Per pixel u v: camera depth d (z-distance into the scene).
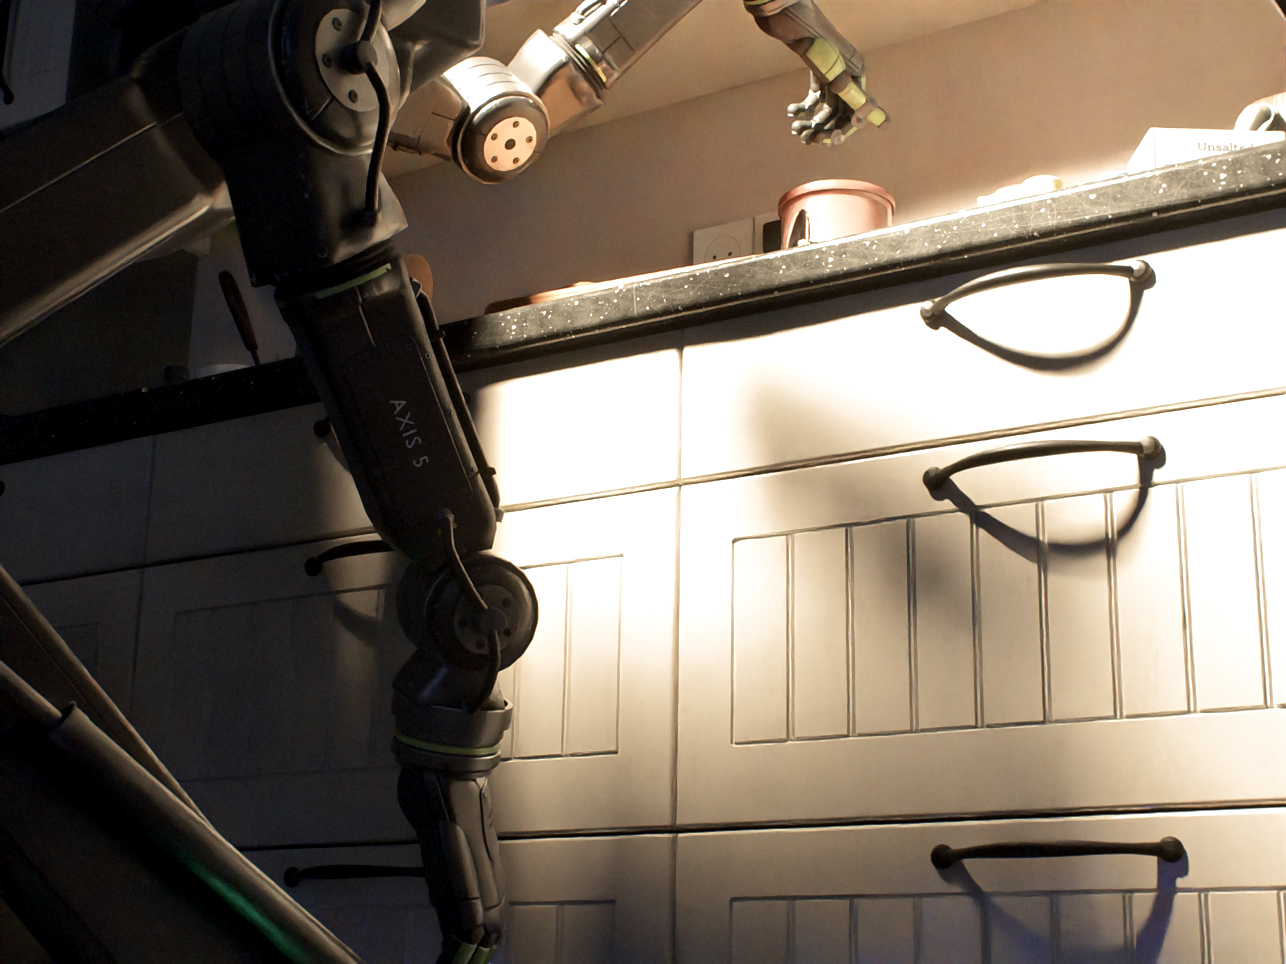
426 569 1.030
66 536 1.916
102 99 1.091
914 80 2.221
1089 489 1.344
